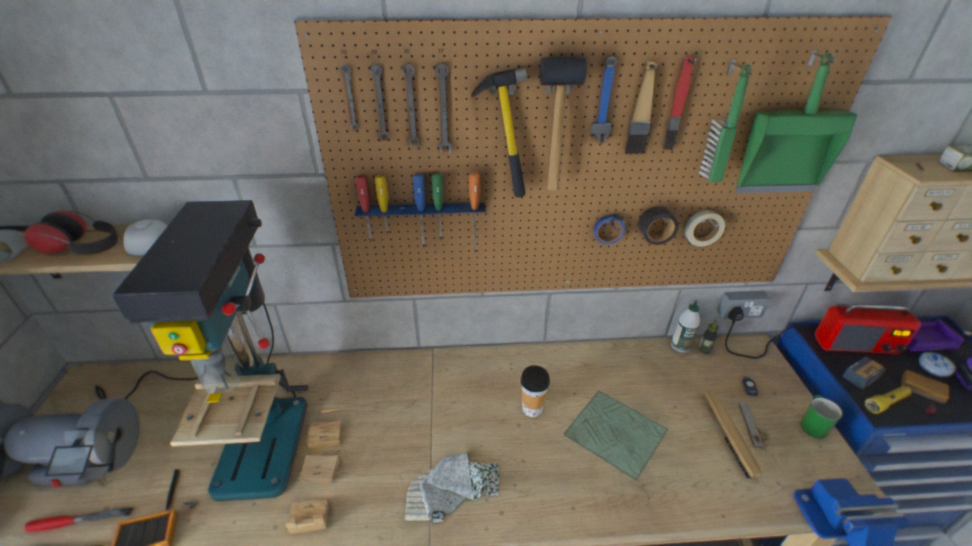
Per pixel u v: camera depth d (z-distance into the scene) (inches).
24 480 55.05
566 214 58.51
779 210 60.15
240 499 53.24
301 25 44.83
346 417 61.82
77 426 50.66
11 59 45.81
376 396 64.39
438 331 69.69
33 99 48.00
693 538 51.87
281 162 53.43
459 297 66.26
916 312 73.75
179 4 44.08
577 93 50.12
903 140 56.74
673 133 52.46
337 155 52.35
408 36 45.95
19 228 54.91
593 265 63.29
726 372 67.90
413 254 60.47
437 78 48.35
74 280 60.66
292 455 56.59
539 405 60.56
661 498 53.81
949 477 62.77
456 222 58.18
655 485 54.98
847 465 57.01
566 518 52.04
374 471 56.12
